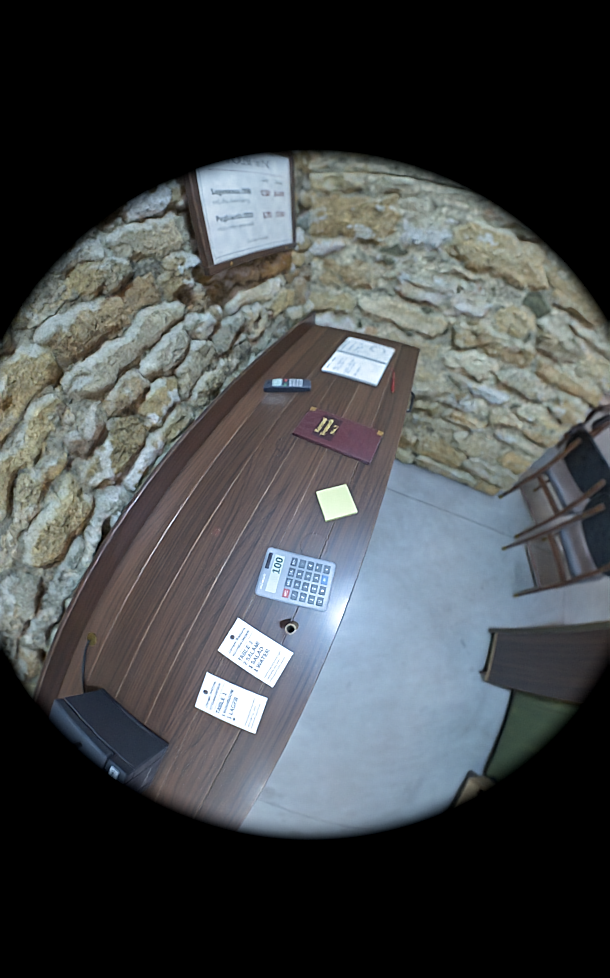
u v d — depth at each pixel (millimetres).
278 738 305
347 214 567
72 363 271
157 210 223
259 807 646
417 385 1120
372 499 538
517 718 709
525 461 1156
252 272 532
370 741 857
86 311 240
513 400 934
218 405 628
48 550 303
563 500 1022
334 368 777
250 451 610
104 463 400
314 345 888
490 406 1037
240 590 442
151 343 401
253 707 333
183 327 458
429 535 1412
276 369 799
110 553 427
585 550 845
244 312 614
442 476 1629
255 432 644
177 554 475
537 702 663
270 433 640
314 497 542
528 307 574
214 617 414
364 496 542
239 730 310
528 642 767
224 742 296
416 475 1634
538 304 536
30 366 196
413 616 1180
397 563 1333
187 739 291
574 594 1122
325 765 796
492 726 807
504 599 1180
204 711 324
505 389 918
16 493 238
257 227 413
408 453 1590
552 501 1089
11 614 222
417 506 1513
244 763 276
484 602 1185
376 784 719
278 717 326
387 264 706
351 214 563
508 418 1006
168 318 402
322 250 728
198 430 591
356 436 617
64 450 311
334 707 961
